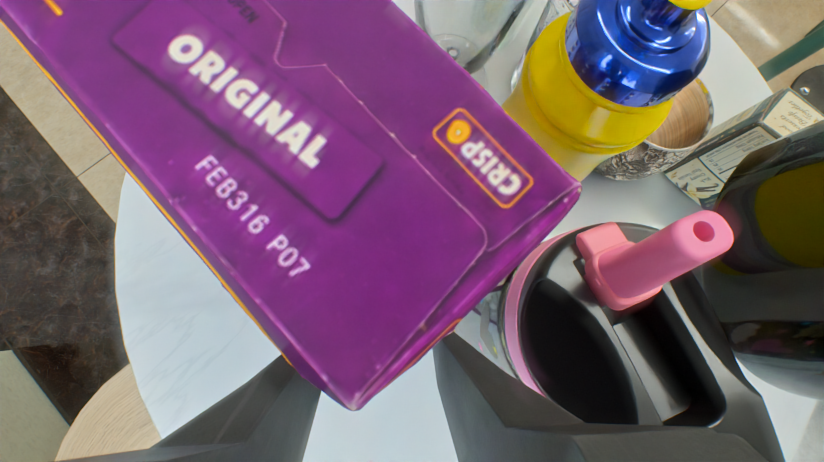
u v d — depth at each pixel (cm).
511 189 6.8
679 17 12.6
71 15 6.8
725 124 26.2
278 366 9.0
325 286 6.3
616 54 13.4
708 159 26.6
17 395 75.9
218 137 6.6
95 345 91.0
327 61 7.1
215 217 6.3
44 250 94.4
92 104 6.6
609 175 27.8
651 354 11.4
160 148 6.5
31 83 102.7
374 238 6.4
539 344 11.2
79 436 46.8
